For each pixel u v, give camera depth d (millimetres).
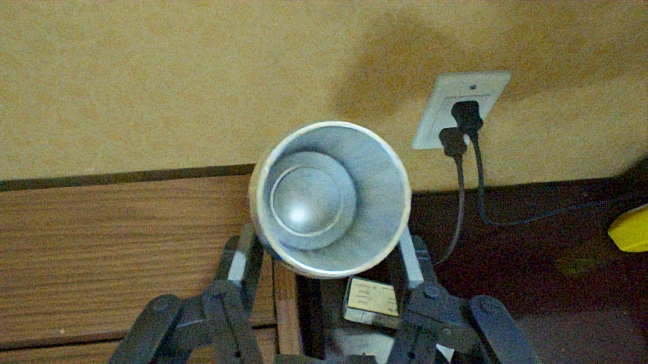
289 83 334
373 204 206
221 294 128
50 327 349
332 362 111
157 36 277
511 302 480
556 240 520
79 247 385
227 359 104
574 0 281
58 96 323
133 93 328
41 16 254
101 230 393
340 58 312
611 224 523
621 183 563
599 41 321
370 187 210
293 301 362
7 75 297
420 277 139
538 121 423
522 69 344
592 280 494
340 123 136
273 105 358
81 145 388
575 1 282
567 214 538
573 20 298
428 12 279
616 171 563
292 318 365
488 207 542
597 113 419
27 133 363
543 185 586
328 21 279
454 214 536
